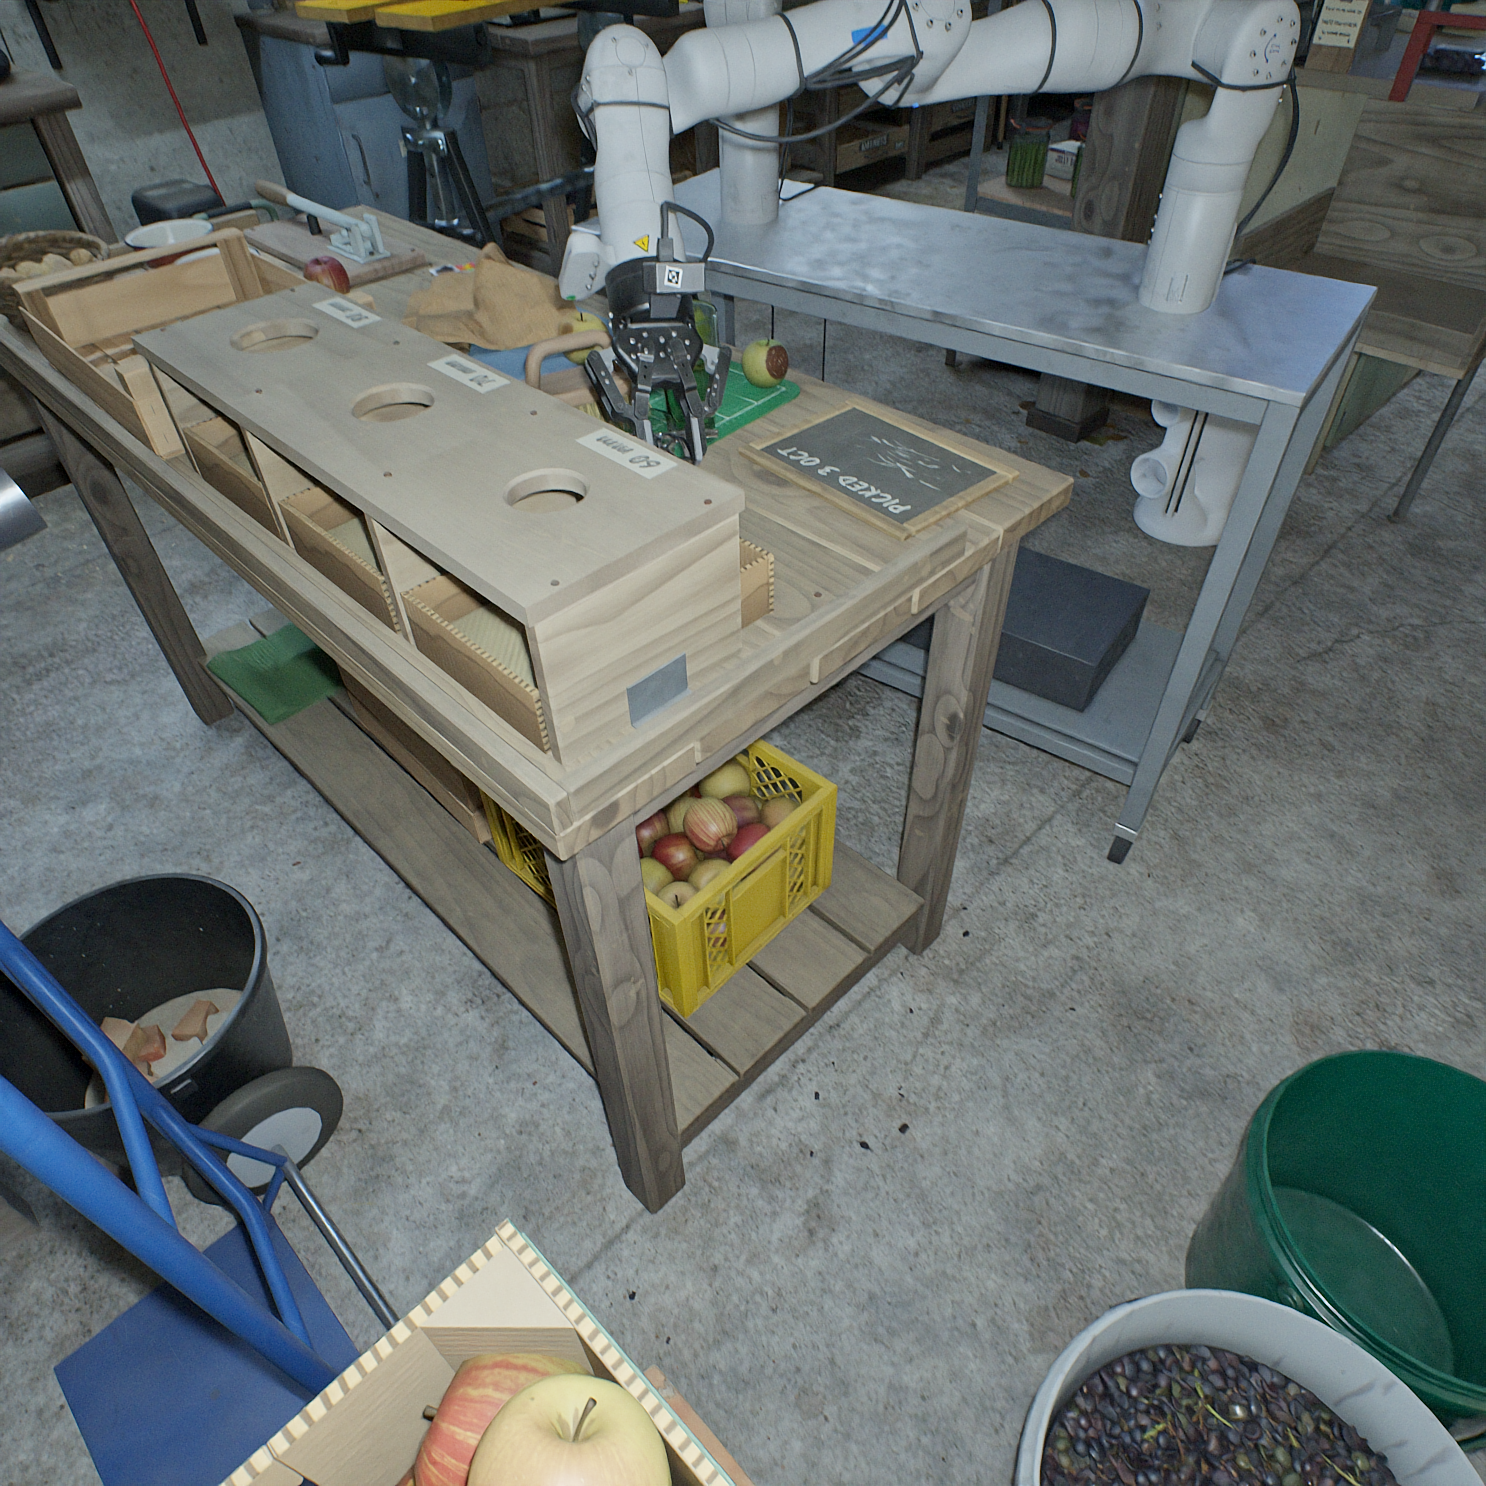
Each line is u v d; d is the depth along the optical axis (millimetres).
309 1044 1478
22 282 1258
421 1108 1402
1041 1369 1153
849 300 1370
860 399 1181
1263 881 1650
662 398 1188
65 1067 1353
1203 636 1347
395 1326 368
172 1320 1205
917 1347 1173
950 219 1565
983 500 1011
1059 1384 833
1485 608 2164
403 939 1609
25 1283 1246
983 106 2622
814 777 1334
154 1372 1166
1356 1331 894
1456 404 2216
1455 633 2104
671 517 717
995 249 1462
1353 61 2186
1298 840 1711
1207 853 1695
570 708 721
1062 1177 1311
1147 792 1557
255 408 862
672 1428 343
